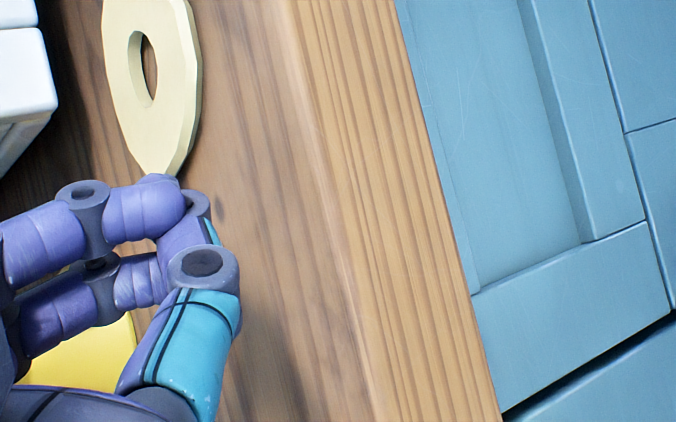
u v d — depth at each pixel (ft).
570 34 1.018
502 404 0.826
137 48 0.799
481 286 0.875
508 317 0.855
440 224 0.651
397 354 0.600
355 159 0.610
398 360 0.599
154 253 0.528
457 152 0.892
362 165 0.613
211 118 0.710
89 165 0.998
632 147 1.055
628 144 1.057
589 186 0.983
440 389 0.619
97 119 0.945
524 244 0.930
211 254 0.468
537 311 0.884
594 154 1.001
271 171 0.642
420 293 0.625
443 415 0.616
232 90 0.670
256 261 0.690
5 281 0.451
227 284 0.453
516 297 0.868
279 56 0.602
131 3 0.763
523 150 0.960
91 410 0.330
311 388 0.653
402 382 0.598
